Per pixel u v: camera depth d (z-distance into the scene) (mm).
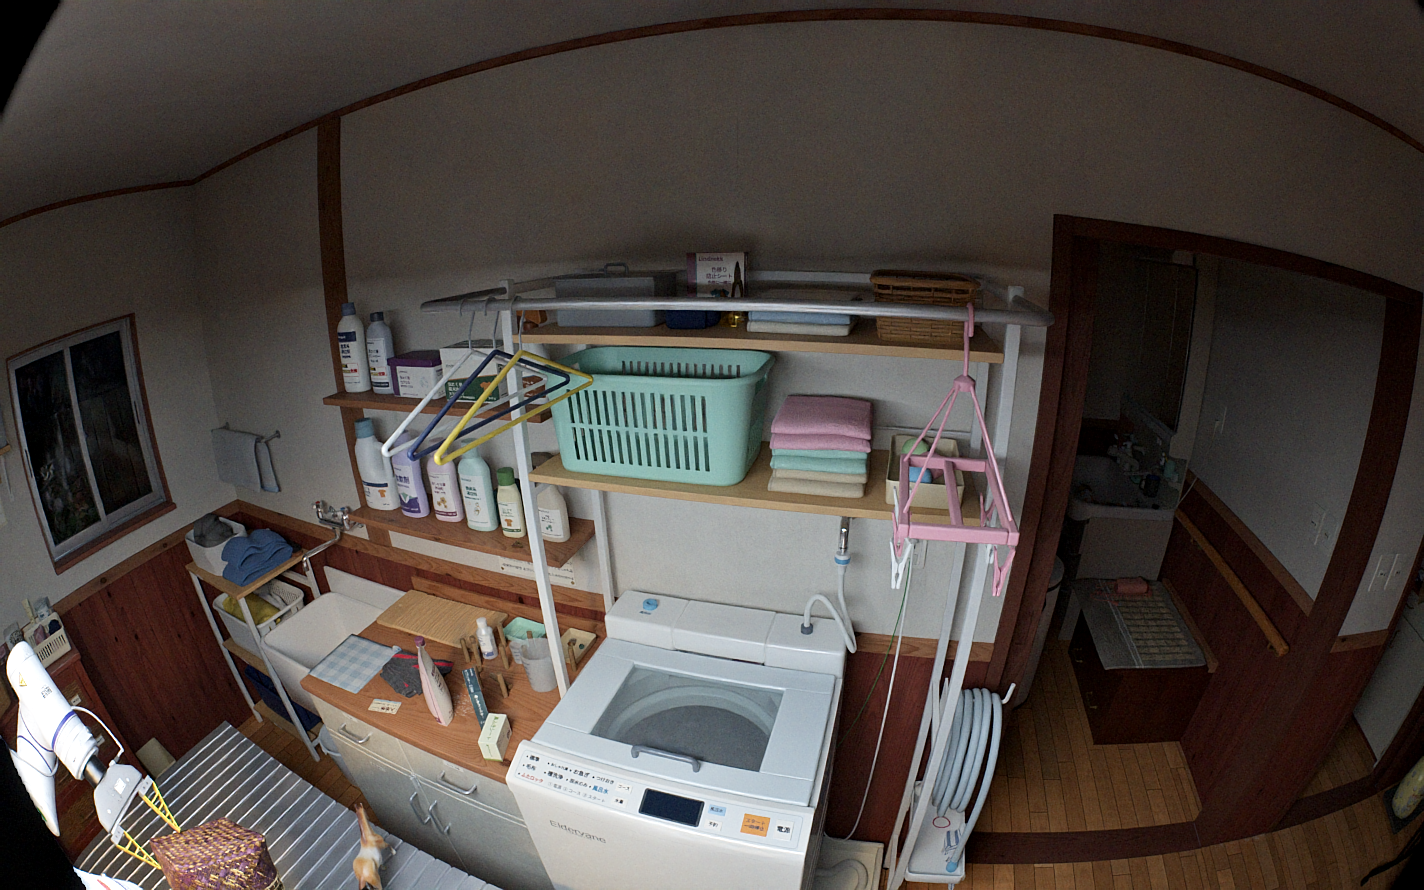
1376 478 963
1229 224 935
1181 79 873
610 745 1038
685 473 1067
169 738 1506
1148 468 2772
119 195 1292
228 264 1685
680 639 1335
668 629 1337
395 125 1343
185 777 920
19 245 820
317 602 1882
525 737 1238
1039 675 2507
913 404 1236
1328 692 1106
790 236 1197
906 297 885
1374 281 818
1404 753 1007
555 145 1258
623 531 1519
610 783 954
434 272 1441
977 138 1041
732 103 1139
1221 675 1734
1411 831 633
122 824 637
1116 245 2787
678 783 954
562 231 1318
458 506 1490
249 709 2008
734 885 908
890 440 1272
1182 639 1985
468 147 1312
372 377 1410
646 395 1024
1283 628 1390
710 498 1035
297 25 733
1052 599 2147
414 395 1365
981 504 764
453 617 1653
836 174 1135
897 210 1127
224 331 1789
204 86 822
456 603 1727
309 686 1284
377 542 1805
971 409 1207
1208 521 2083
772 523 1403
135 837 631
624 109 1196
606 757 1008
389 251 1461
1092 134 973
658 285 1064
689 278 1132
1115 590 2384
